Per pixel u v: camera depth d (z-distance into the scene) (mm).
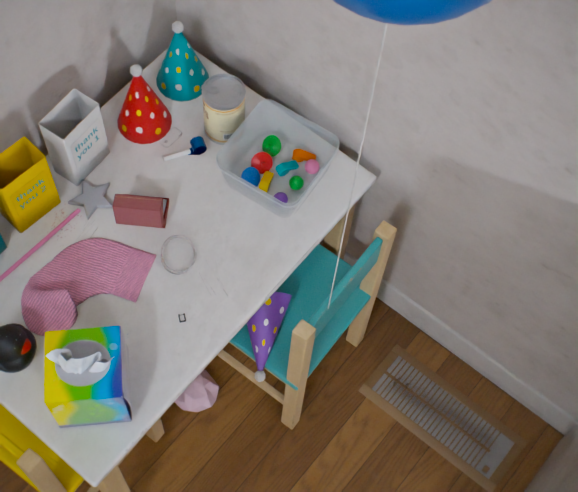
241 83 1646
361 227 1957
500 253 1670
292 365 1665
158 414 1487
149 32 1796
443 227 1737
